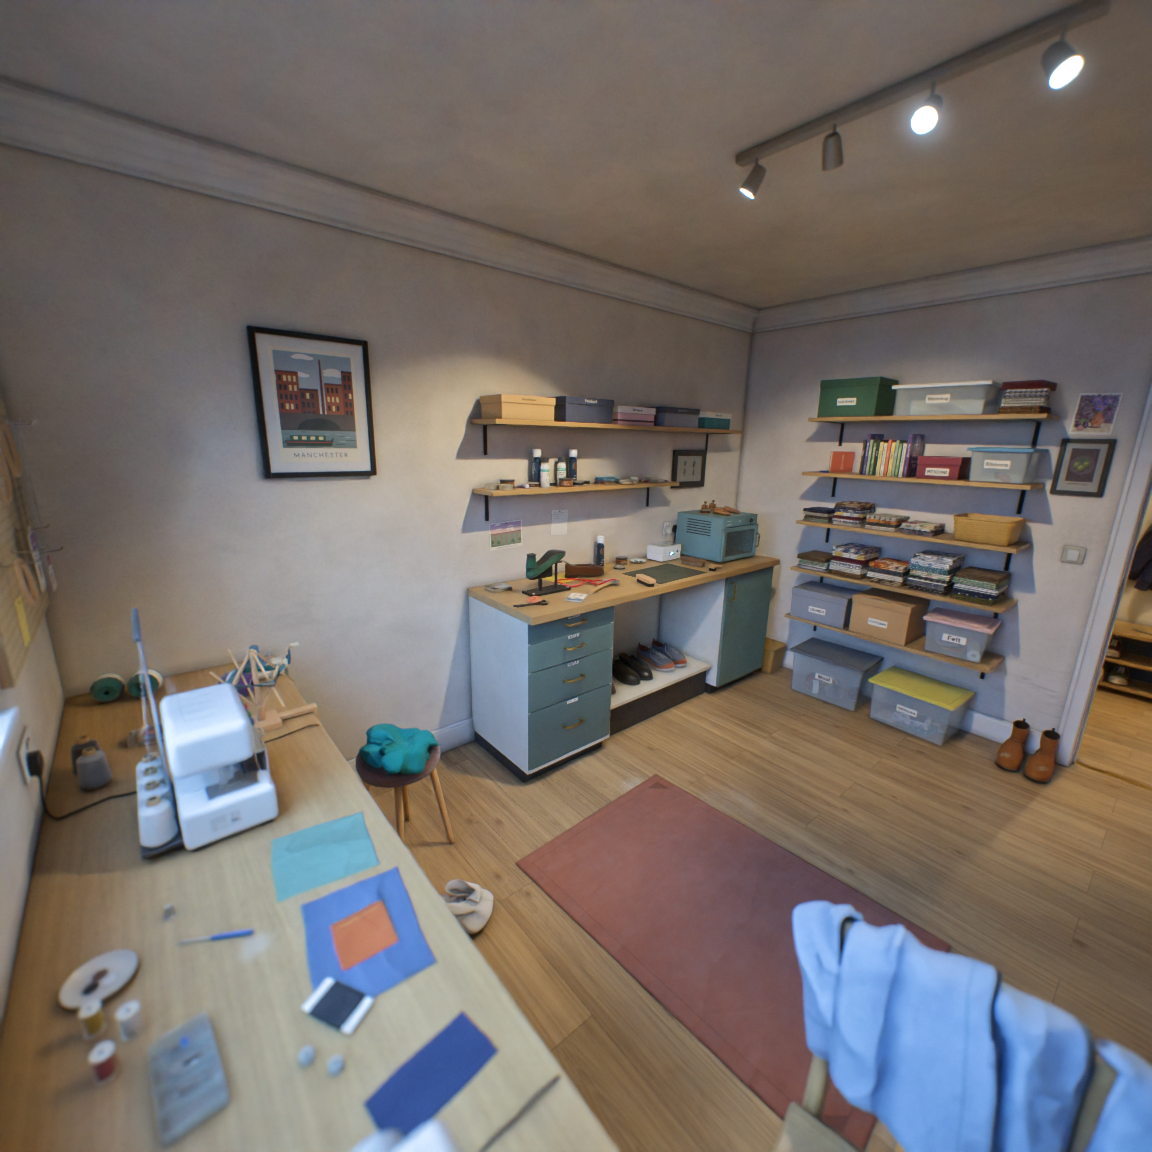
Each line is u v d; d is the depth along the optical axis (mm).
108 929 995
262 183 1893
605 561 3436
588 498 3234
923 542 3276
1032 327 2751
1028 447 2831
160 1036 820
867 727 3248
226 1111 731
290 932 998
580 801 2531
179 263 1823
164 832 1150
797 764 2858
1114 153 1695
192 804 1190
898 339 3223
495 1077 777
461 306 2489
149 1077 767
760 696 3621
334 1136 707
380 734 2059
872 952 922
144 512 1896
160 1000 873
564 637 2570
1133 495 2545
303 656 2347
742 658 3700
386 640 2582
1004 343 2846
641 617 3754
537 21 1212
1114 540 2613
